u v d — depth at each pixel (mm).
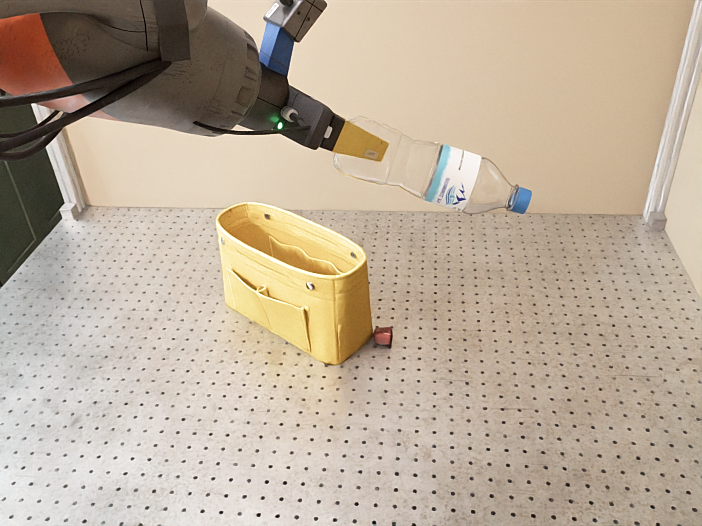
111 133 1442
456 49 1261
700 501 858
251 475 920
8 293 1292
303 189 1471
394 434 967
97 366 1113
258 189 1484
